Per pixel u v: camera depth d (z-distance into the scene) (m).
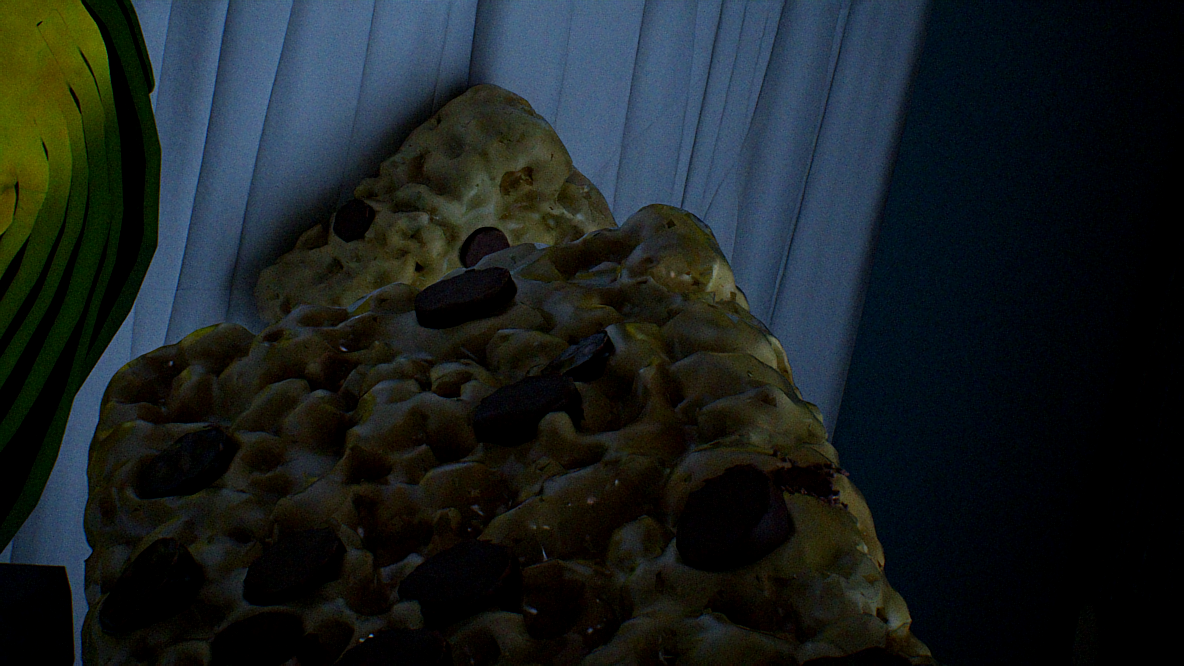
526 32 0.372
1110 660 0.128
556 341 0.172
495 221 0.357
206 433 0.168
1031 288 0.444
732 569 0.142
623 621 0.144
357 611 0.148
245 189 0.358
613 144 0.386
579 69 0.378
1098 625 0.129
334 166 0.364
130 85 0.302
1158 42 0.439
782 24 0.394
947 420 0.445
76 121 0.296
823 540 0.143
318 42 0.356
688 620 0.139
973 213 0.431
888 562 0.450
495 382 0.168
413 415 0.166
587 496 0.153
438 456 0.165
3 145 0.289
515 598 0.146
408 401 0.167
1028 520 0.464
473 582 0.145
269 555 0.153
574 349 0.169
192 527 0.161
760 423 0.158
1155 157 0.450
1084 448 0.467
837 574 0.141
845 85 0.404
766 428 0.157
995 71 0.423
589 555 0.151
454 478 0.159
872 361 0.431
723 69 0.391
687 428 0.160
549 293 0.178
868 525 0.151
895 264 0.426
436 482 0.159
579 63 0.378
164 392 0.182
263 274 0.358
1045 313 0.448
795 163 0.404
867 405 0.434
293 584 0.149
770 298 0.411
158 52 0.344
